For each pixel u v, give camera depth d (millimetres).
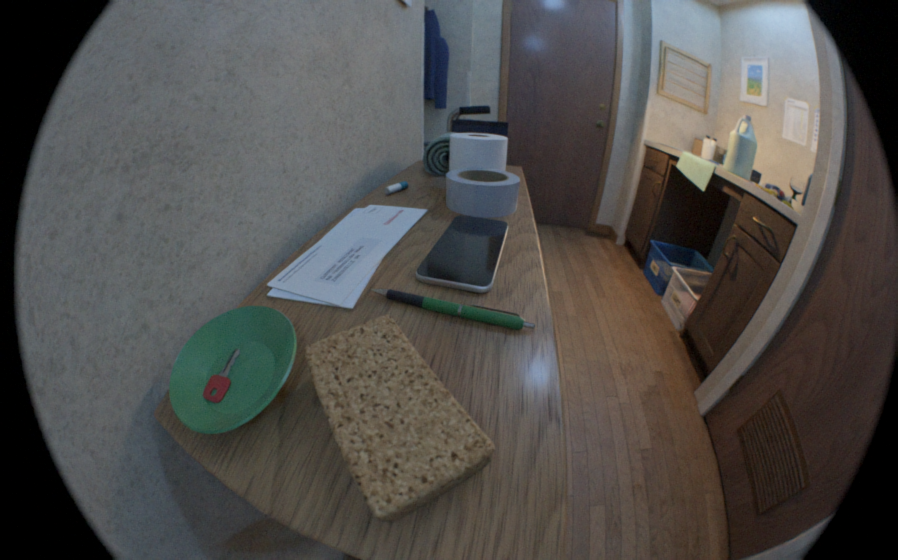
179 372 119
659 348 1111
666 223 1492
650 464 656
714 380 753
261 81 192
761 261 591
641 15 1063
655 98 1325
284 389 149
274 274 257
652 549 388
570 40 1374
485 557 79
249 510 191
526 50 1493
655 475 615
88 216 51
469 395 158
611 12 1136
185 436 98
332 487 103
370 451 100
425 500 93
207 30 94
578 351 1130
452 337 198
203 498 129
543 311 223
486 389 162
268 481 96
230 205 205
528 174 2059
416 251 300
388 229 337
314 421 134
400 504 82
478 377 169
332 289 233
